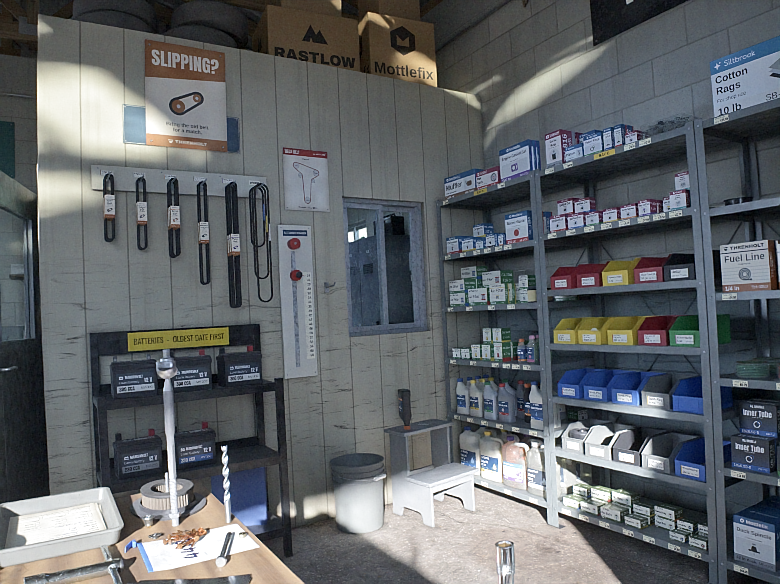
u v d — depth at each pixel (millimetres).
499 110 3912
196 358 2702
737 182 2573
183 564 796
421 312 3781
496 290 3385
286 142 3276
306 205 3318
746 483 2569
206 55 3047
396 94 3693
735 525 2218
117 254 2777
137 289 2819
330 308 3373
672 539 2455
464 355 3659
